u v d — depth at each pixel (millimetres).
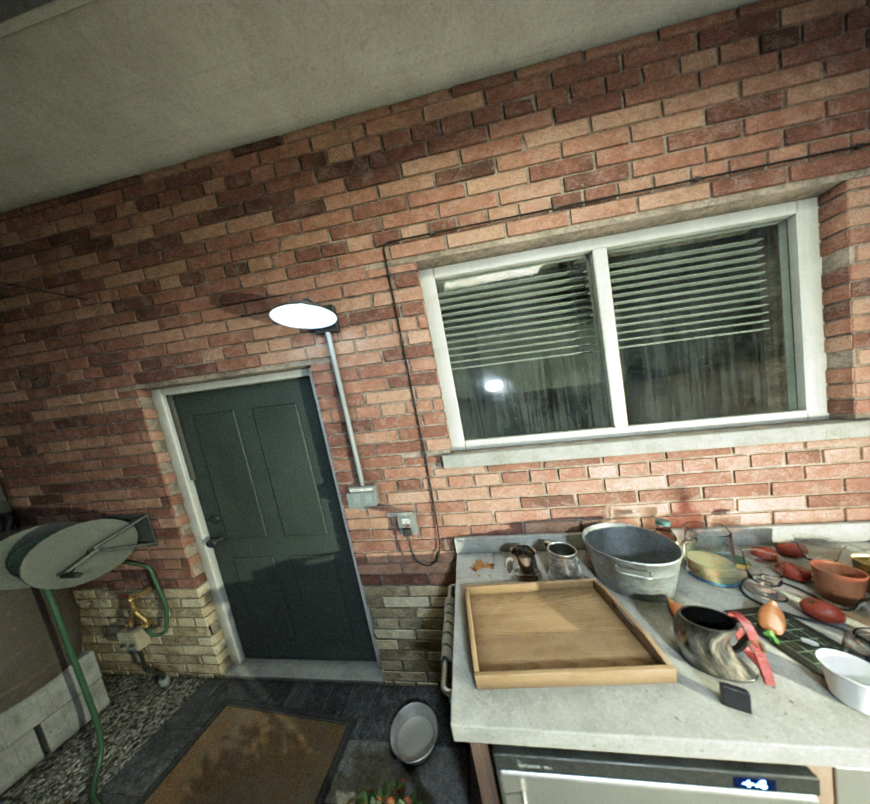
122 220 1128
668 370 1974
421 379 1049
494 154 920
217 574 1388
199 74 815
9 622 1035
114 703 1298
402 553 1153
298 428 1233
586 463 1007
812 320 919
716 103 827
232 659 1422
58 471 1341
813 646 571
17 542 1061
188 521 1340
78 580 1057
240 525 1339
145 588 1352
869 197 806
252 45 766
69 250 1179
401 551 1158
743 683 518
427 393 1053
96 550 1093
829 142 802
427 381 1047
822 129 800
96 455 1298
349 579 1304
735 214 910
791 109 803
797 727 445
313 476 1256
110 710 1265
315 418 1222
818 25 773
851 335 857
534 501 1051
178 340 1169
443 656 724
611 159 877
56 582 1003
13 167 1021
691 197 863
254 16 713
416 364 1043
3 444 1366
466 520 1097
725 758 440
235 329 1123
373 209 993
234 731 1110
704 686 520
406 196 979
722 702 487
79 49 738
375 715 1120
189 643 1375
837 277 863
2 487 1412
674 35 819
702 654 535
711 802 445
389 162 965
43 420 1322
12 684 1026
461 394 2214
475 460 1030
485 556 1051
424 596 1169
